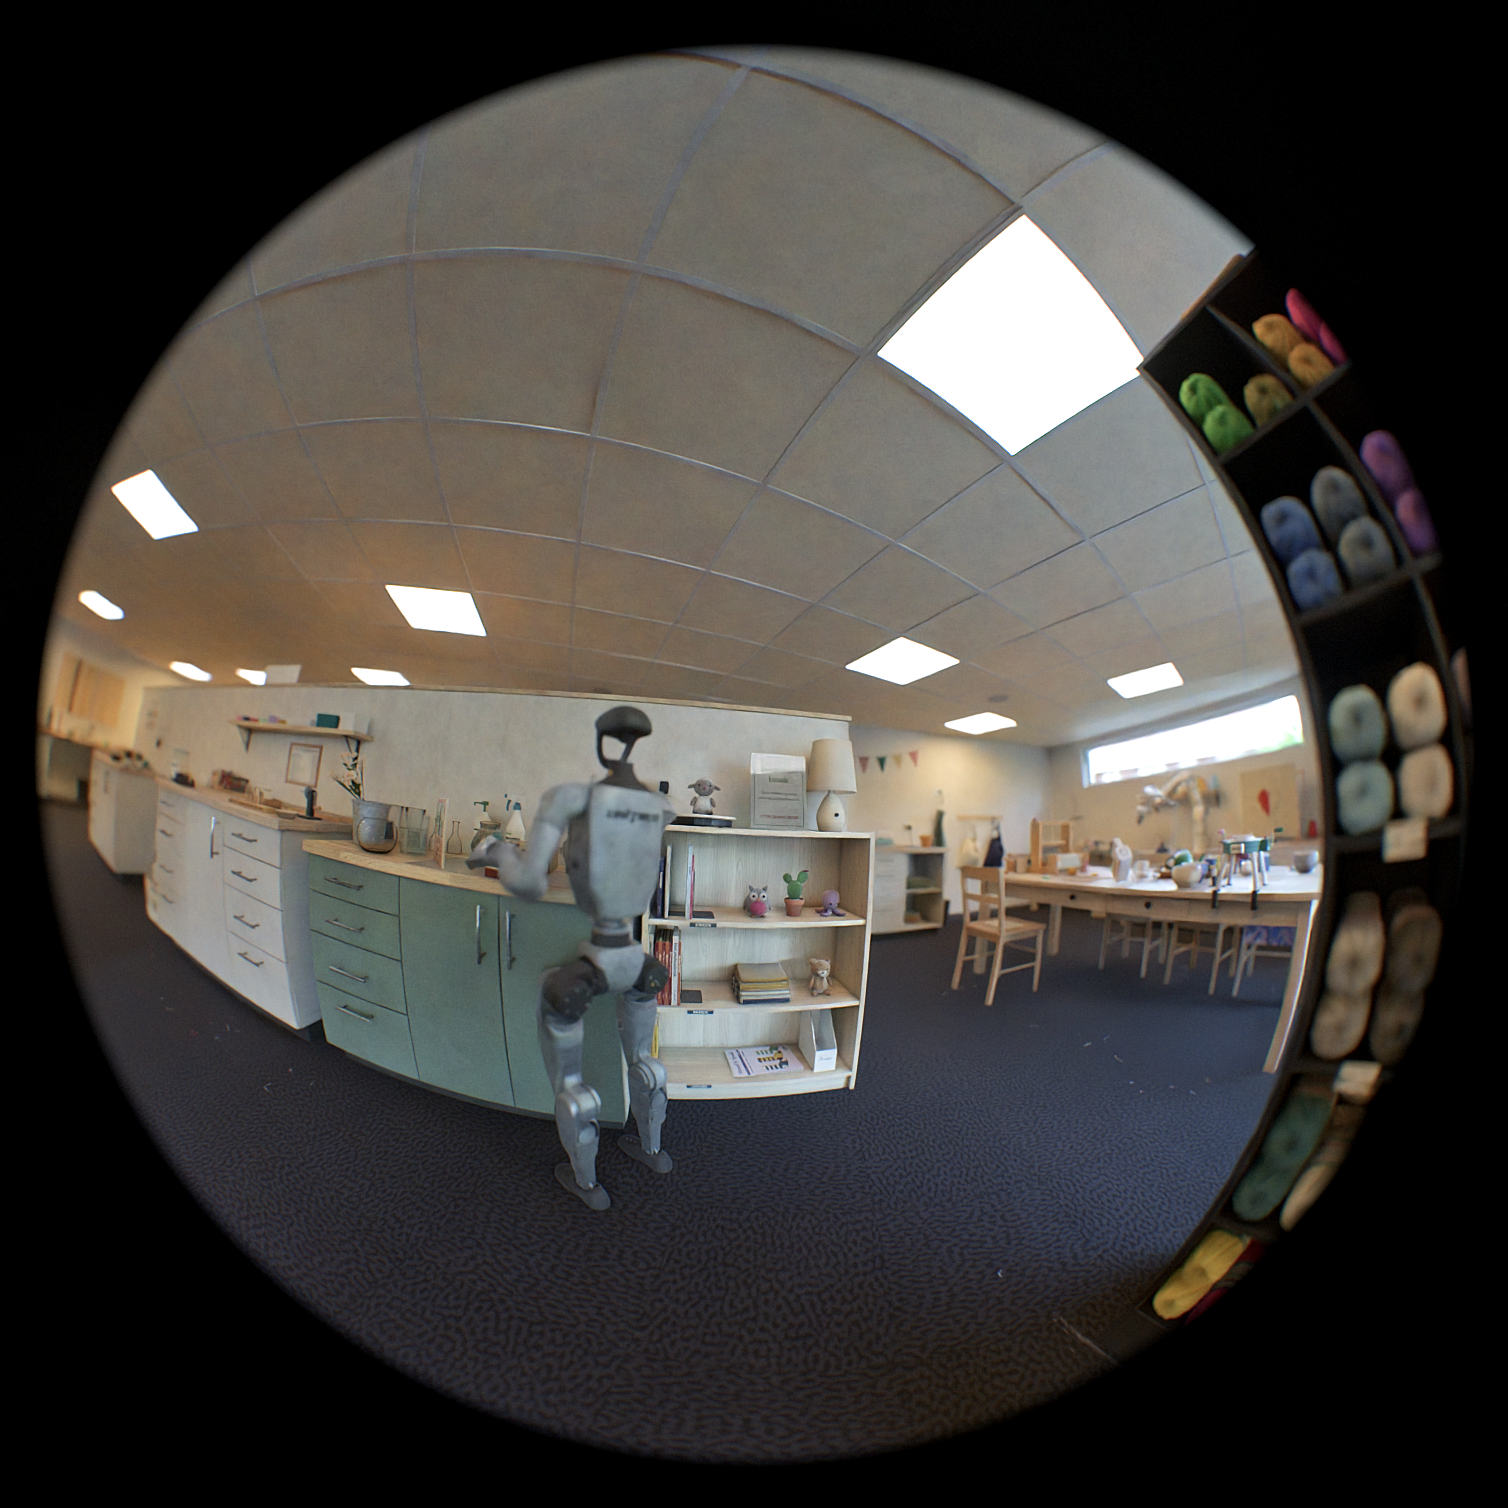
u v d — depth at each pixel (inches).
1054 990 74.49
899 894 141.66
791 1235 21.09
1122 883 60.91
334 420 23.51
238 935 25.19
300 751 50.74
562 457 43.19
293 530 39.06
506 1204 18.98
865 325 25.02
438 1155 21.72
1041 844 93.63
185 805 24.52
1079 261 9.67
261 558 41.24
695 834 62.74
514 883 25.22
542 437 39.08
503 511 52.06
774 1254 18.58
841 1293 13.21
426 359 22.11
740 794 65.85
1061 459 35.53
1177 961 67.87
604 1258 15.83
